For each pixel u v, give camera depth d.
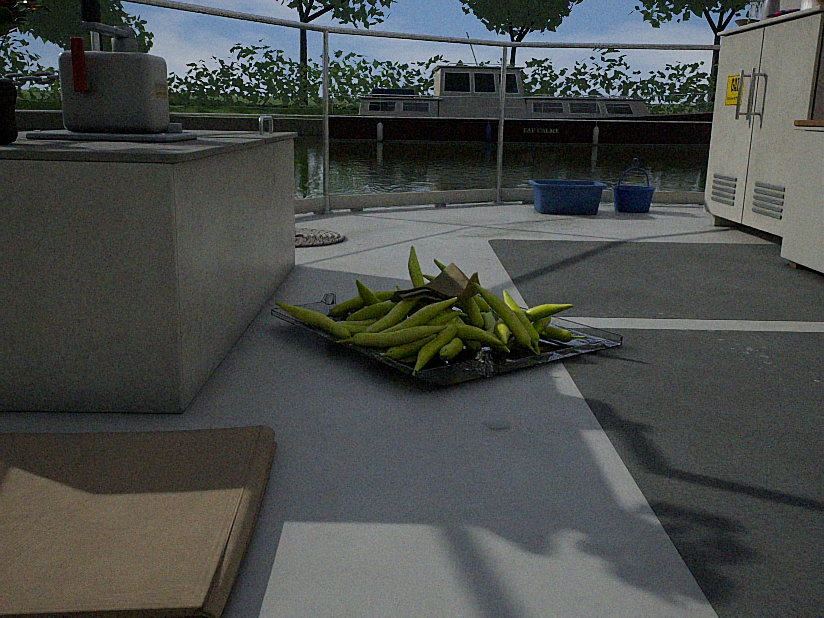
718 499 0.926
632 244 2.768
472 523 0.860
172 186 1.081
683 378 1.352
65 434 1.020
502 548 0.812
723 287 2.089
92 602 0.668
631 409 1.203
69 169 1.073
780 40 2.658
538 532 0.844
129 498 0.857
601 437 1.097
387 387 1.279
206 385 1.272
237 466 0.923
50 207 1.084
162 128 1.505
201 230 1.236
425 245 2.666
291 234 2.193
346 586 0.742
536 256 2.495
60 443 0.992
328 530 0.839
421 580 0.753
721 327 1.691
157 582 0.698
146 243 1.095
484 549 0.809
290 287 1.989
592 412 1.189
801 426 1.152
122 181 1.077
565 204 3.564
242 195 1.537
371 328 1.431
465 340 1.456
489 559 0.791
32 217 1.087
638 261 2.443
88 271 1.104
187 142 1.437
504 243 2.736
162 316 1.118
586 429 1.124
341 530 0.840
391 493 0.923
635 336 1.605
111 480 0.898
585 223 3.295
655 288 2.061
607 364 1.419
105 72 1.422
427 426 1.123
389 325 1.443
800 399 1.263
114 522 0.807
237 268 1.503
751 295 2.001
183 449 0.975
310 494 0.917
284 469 0.980
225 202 1.395
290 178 2.156
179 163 1.112
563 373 1.367
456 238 2.830
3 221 1.088
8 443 0.988
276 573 0.760
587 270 2.284
